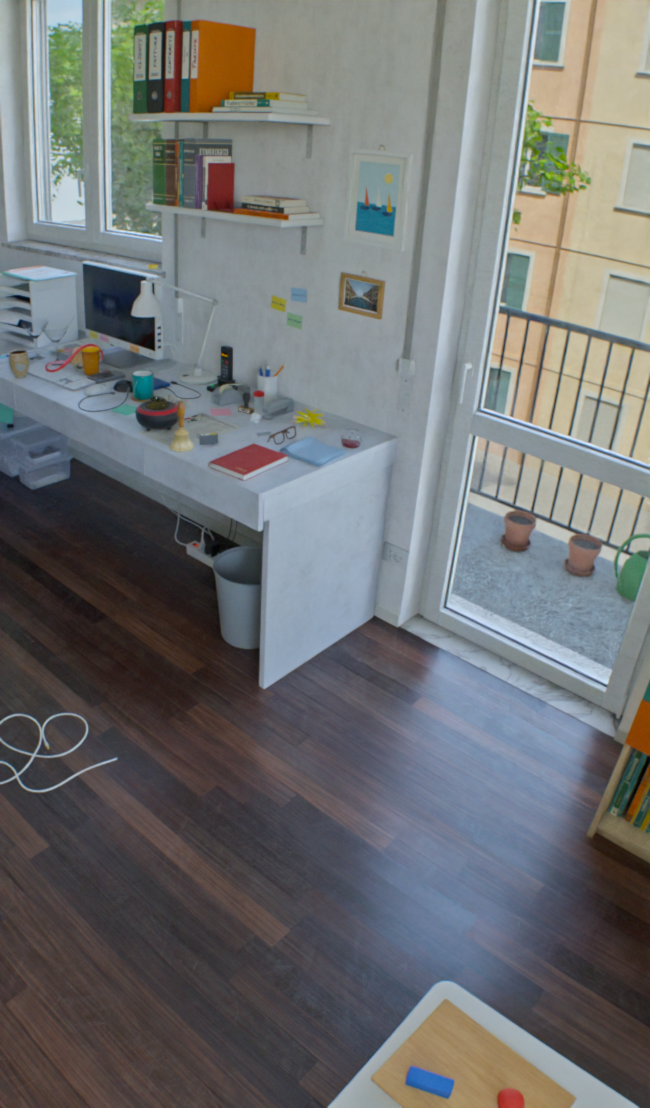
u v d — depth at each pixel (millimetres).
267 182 2598
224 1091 1444
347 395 2724
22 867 1896
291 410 2785
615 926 1841
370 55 2139
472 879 1967
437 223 2230
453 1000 1158
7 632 2770
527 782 2286
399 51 2073
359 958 1749
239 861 1980
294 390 2888
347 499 2545
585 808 2199
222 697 2550
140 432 2539
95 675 2599
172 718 2444
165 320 3244
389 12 2038
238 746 2356
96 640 2770
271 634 2506
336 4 2136
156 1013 1587
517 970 1730
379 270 2435
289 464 2376
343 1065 1512
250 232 2739
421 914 1866
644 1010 1630
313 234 2554
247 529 3379
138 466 2546
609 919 1860
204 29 2205
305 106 2275
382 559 2901
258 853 2008
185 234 2969
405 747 2397
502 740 2446
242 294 2883
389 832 2097
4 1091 1388
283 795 2195
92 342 3437
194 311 3100
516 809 2190
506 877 1975
